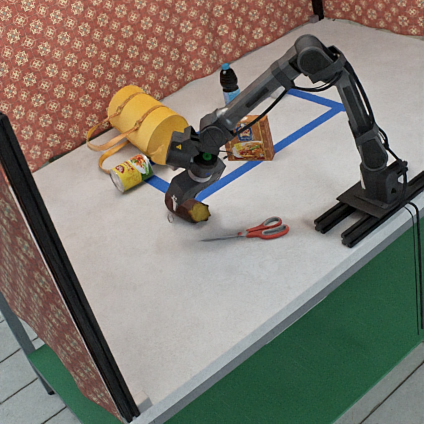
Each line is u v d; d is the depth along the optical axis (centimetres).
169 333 144.6
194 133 155.7
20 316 157.5
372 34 247.4
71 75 214.3
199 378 134.8
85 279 165.7
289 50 143.0
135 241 174.1
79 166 212.6
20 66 202.9
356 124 149.2
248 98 145.2
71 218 189.3
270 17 255.7
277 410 192.2
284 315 145.0
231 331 141.2
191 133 155.4
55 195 201.4
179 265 162.5
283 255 157.4
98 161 212.5
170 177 195.5
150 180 196.5
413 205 155.3
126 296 157.3
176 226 175.6
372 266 232.3
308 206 170.5
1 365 264.4
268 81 142.9
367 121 149.1
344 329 211.9
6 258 128.9
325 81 141.3
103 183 200.9
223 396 200.6
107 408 129.2
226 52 250.8
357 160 182.3
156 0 223.3
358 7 253.9
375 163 152.9
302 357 206.4
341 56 139.3
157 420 132.9
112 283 162.3
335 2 262.3
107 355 117.3
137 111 201.9
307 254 155.8
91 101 221.9
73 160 216.7
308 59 138.2
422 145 181.6
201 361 136.1
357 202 161.5
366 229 155.2
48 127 216.4
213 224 172.9
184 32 236.2
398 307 214.2
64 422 234.3
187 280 157.4
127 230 178.8
